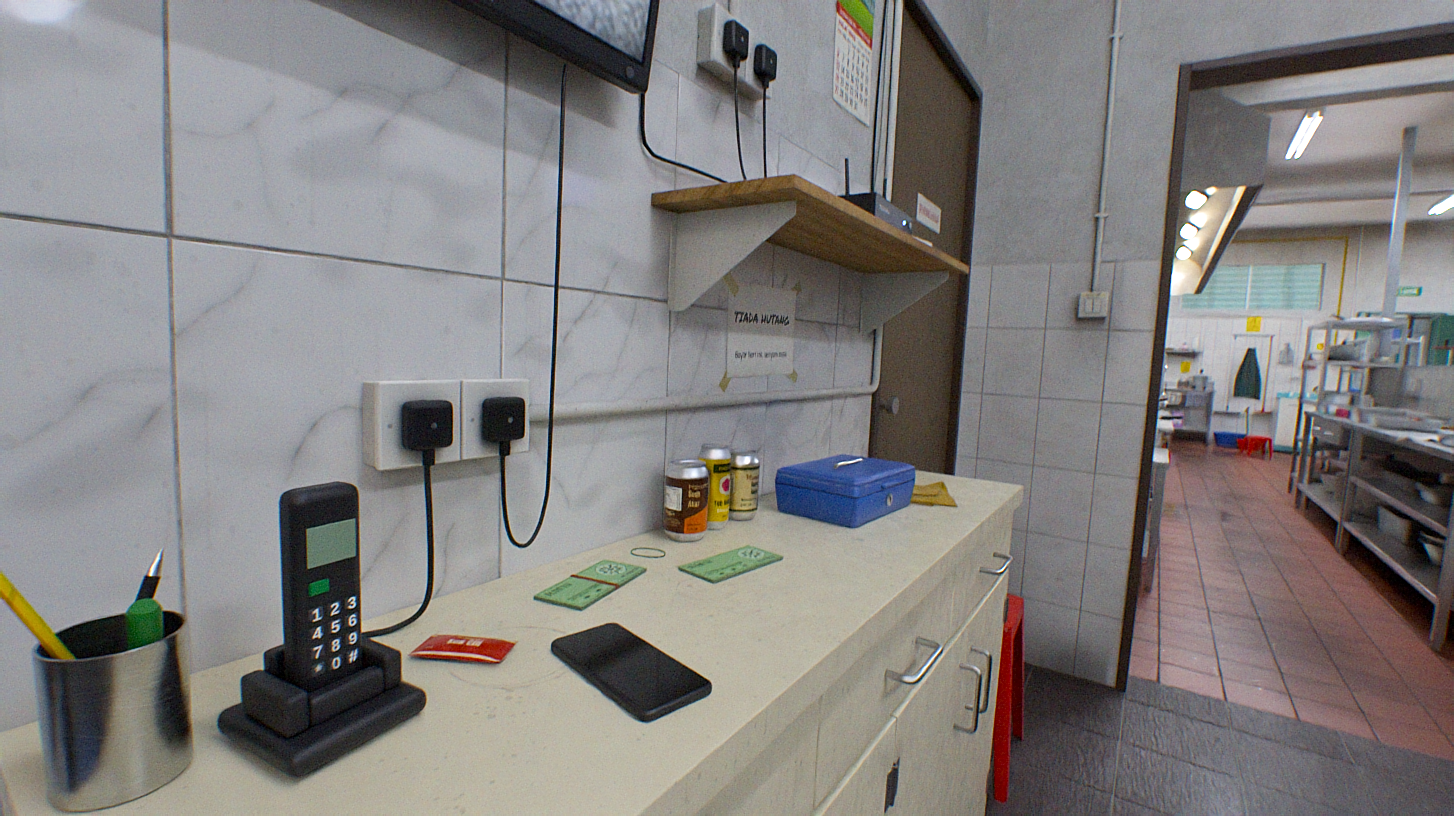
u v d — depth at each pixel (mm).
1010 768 1742
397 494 645
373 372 614
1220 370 9977
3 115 398
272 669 430
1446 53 1747
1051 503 2291
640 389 935
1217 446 9508
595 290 843
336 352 584
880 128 1559
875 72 1524
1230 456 8440
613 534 914
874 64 1515
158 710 374
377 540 631
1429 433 3450
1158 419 4272
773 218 866
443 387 637
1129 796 1639
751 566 821
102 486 456
